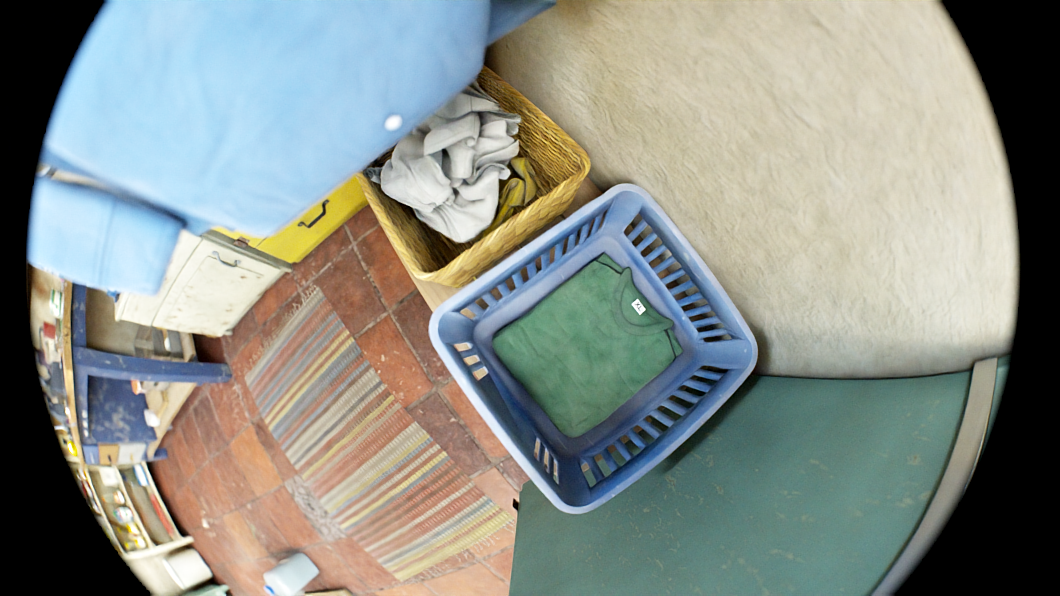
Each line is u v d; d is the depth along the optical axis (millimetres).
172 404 623
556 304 489
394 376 866
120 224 56
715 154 286
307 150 149
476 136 359
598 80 370
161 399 589
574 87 427
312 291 943
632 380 455
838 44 87
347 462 784
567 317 487
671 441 314
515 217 390
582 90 416
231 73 79
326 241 990
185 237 468
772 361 374
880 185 117
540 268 526
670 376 466
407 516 736
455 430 821
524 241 539
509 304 508
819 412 222
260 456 773
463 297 366
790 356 327
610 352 473
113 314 455
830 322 232
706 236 387
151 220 80
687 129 299
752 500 202
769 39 140
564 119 521
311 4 87
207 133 86
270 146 126
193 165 88
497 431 324
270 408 827
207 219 125
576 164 446
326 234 981
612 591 199
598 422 436
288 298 942
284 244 827
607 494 297
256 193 141
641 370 458
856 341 197
